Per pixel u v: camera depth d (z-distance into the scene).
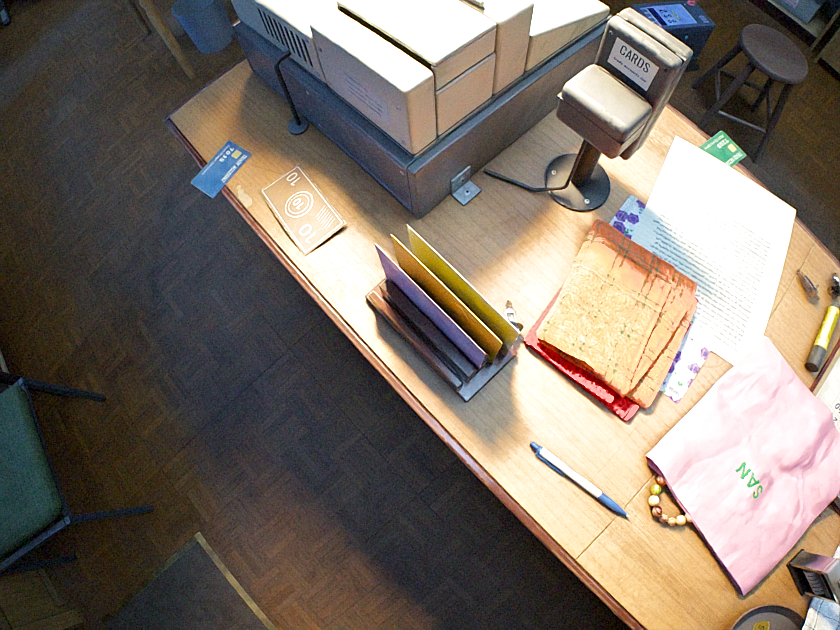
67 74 2.053
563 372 0.511
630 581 0.441
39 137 1.921
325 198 0.583
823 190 1.591
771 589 0.419
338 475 1.389
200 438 1.440
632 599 0.435
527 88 0.510
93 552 1.330
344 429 1.430
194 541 1.336
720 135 0.599
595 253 0.523
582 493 0.474
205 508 1.372
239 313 1.561
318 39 0.430
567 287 0.510
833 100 1.740
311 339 1.520
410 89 0.385
